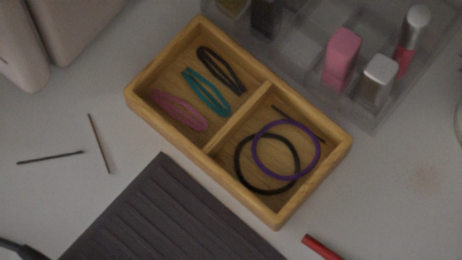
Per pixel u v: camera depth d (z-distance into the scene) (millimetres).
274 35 825
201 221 792
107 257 782
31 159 806
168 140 807
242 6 835
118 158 809
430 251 787
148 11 846
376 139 814
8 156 809
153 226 789
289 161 804
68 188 801
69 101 823
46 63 783
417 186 803
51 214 795
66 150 811
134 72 830
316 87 827
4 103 822
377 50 836
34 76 776
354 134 815
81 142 813
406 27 735
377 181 804
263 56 835
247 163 804
